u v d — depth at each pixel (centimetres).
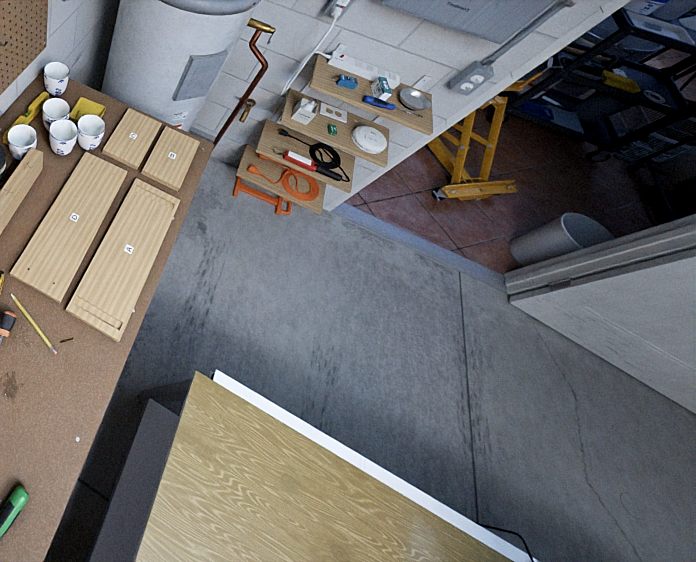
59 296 92.1
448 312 193.7
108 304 92.1
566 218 203.6
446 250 213.8
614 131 259.3
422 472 154.4
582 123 265.3
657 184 244.7
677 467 163.8
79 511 138.1
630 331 172.4
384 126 170.9
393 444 159.0
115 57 151.8
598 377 182.2
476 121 277.8
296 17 156.7
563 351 187.8
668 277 151.4
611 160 267.7
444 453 158.8
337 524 89.5
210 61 132.7
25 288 94.2
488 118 276.7
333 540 87.8
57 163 116.1
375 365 176.0
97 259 98.2
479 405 170.5
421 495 94.3
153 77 141.4
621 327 173.2
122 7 137.5
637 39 275.9
